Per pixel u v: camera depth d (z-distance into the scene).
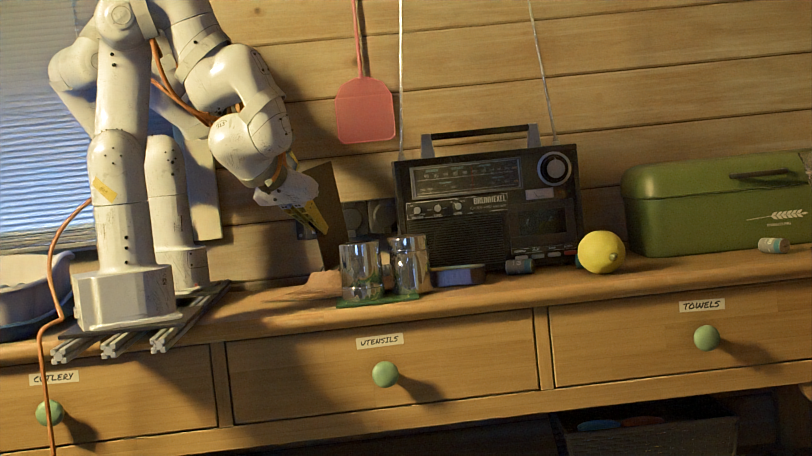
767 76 2.222
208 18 1.586
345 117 2.164
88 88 1.890
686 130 2.218
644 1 2.193
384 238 2.186
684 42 2.205
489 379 1.737
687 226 1.938
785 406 2.112
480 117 2.184
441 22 2.165
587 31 2.189
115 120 1.679
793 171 1.934
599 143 2.206
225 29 2.134
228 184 2.156
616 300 1.743
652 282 1.722
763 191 1.937
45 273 1.843
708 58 2.211
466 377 1.733
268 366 1.708
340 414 1.723
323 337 1.712
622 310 1.745
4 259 2.030
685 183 1.927
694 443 1.835
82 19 2.074
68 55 1.852
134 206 1.573
